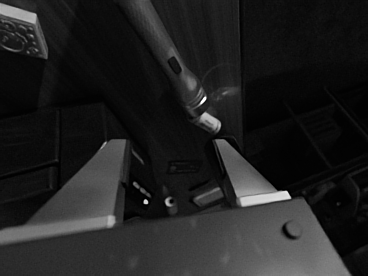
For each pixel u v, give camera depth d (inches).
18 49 6.36
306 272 1.97
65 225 2.38
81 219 2.48
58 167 7.58
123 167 3.47
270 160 77.59
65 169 7.14
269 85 57.70
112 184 3.07
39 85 8.03
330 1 43.52
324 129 62.19
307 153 66.32
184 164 17.08
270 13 40.51
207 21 8.52
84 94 9.02
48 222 2.40
